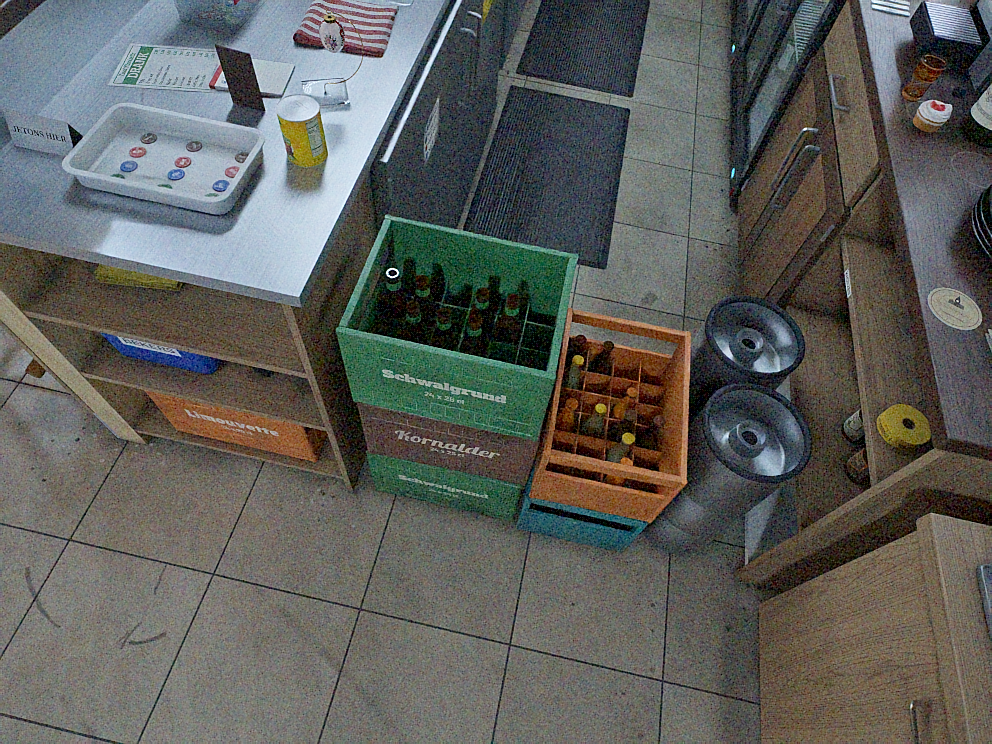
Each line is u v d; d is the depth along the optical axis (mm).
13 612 1540
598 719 1520
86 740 1414
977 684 871
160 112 1146
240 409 1445
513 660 1574
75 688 1466
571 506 1524
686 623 1655
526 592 1664
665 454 1458
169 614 1566
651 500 1393
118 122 1156
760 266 1992
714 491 1384
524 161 2567
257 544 1674
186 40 1342
